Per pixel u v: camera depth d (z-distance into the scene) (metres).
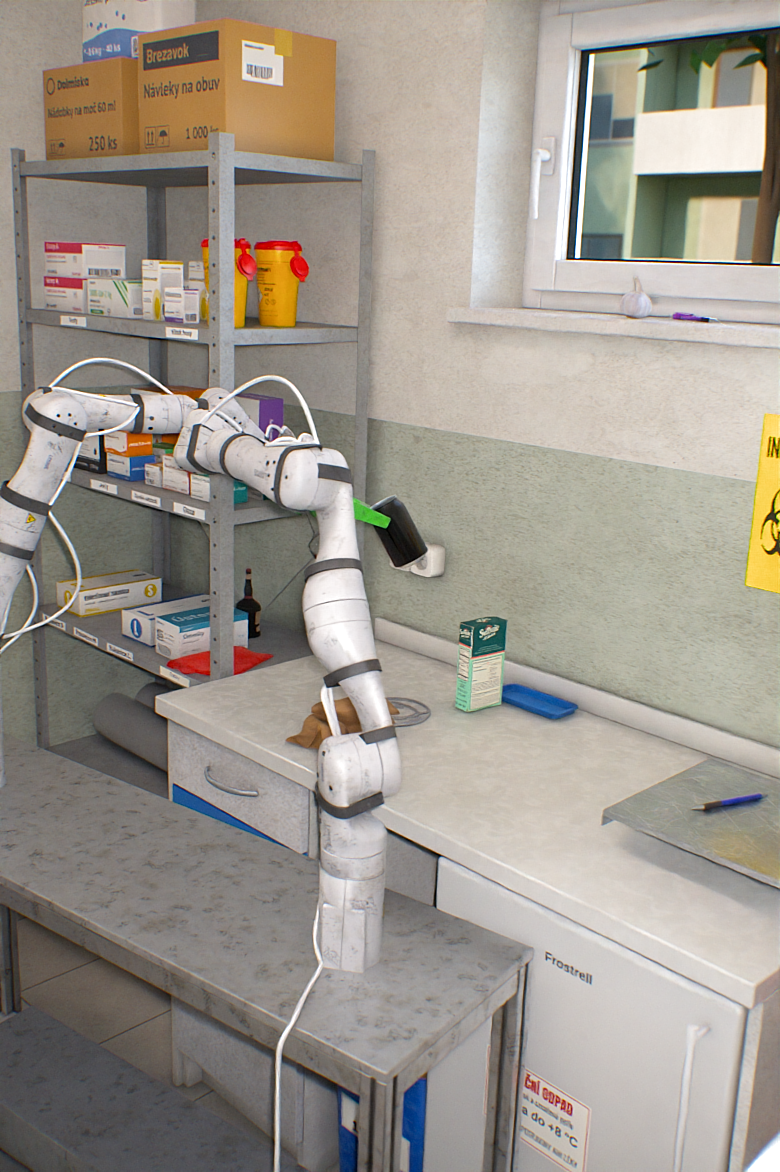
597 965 1.686
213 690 2.393
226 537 2.429
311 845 2.147
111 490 2.690
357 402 2.604
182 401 2.167
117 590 3.027
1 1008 2.586
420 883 2.392
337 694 2.396
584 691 2.343
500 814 1.897
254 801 2.210
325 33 2.590
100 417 2.130
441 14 2.354
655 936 1.565
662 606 2.201
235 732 2.186
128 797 2.174
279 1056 1.520
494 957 1.712
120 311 2.615
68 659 3.212
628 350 2.168
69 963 3.027
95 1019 2.810
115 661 3.320
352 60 2.545
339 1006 1.587
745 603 2.078
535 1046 1.799
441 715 2.304
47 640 3.155
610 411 2.216
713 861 1.770
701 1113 1.595
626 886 1.689
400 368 2.586
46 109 2.726
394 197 2.520
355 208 2.608
